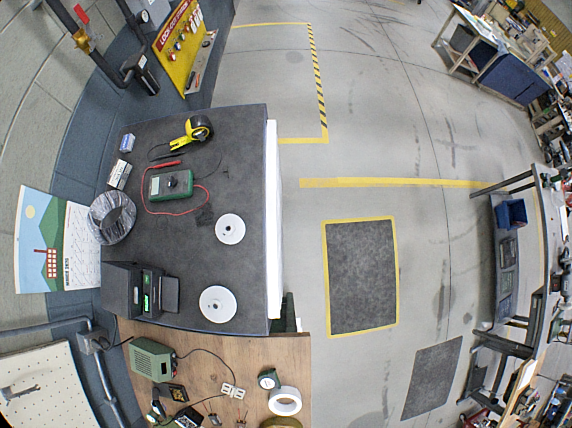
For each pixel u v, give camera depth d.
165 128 0.606
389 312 1.411
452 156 1.711
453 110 1.845
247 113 0.616
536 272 1.443
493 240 1.539
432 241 1.537
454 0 2.691
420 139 1.732
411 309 1.421
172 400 0.496
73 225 0.425
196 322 0.488
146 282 0.432
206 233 0.539
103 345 0.415
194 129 0.521
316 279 1.474
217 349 0.560
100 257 0.515
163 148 0.590
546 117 1.718
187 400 0.492
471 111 1.869
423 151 1.706
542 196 0.744
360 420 1.185
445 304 1.421
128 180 0.567
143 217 0.544
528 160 1.787
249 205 0.557
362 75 1.876
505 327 1.321
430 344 1.345
